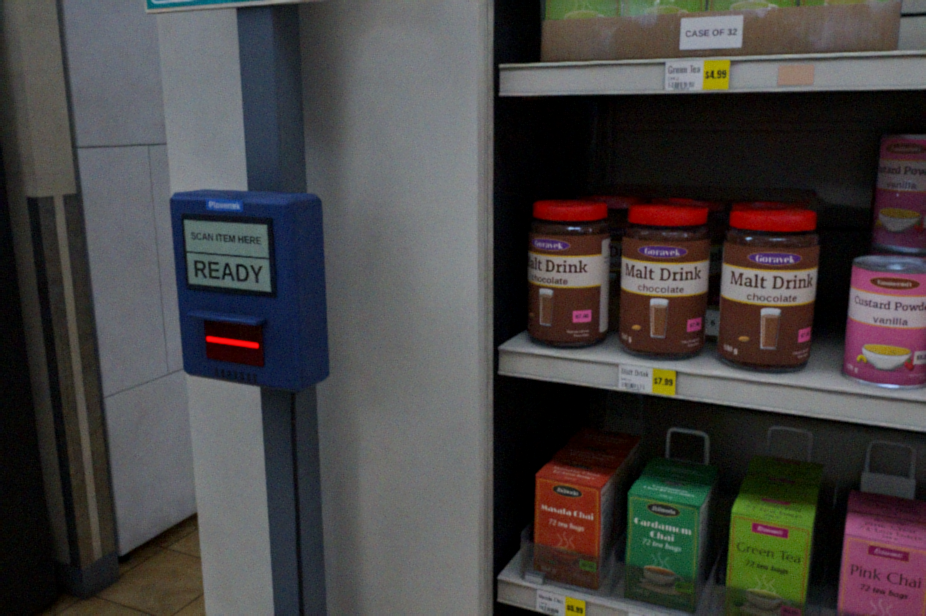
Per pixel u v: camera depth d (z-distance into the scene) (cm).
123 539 265.5
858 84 78.7
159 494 277.6
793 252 86.0
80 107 236.8
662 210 91.5
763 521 92.3
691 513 95.9
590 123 130.0
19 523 232.7
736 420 128.3
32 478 235.1
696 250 91.4
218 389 115.2
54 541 251.9
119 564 270.7
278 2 89.0
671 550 97.7
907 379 83.6
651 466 105.9
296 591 105.9
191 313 92.8
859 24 79.4
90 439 247.1
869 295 83.7
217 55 104.0
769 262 86.5
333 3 95.5
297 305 89.3
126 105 251.1
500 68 93.5
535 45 107.2
